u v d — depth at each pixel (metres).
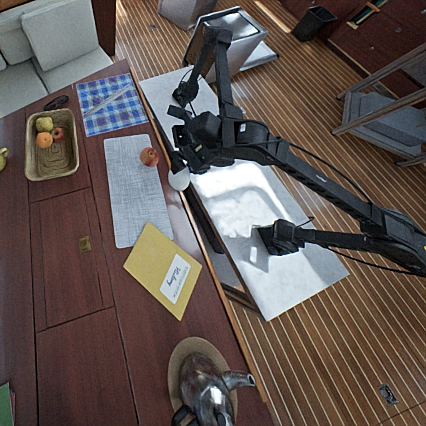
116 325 0.684
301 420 0.996
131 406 0.597
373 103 1.618
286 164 0.477
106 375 0.628
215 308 0.701
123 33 2.461
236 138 0.519
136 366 0.636
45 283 0.743
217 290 0.722
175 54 2.266
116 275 0.751
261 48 2.123
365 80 1.702
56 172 0.941
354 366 1.081
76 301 0.716
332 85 2.008
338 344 1.122
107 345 0.660
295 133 1.759
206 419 0.514
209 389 0.540
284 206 1.001
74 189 0.907
